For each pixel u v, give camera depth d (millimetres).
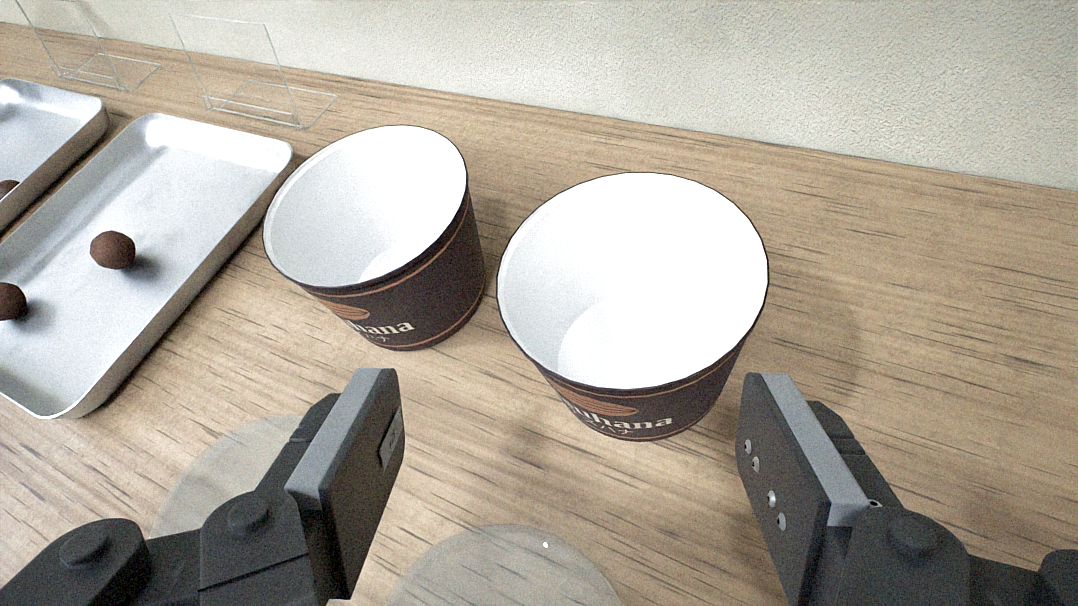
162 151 446
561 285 268
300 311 332
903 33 255
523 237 238
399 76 430
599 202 249
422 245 334
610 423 231
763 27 281
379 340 291
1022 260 259
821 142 316
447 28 372
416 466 267
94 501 294
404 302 259
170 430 307
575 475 250
